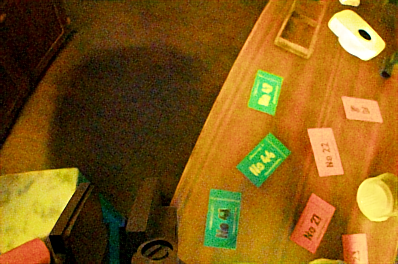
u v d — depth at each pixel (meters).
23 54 0.972
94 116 1.349
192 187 0.506
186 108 1.446
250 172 0.525
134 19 1.415
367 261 0.560
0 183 0.563
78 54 1.339
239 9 1.552
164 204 1.398
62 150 1.308
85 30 1.351
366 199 0.537
